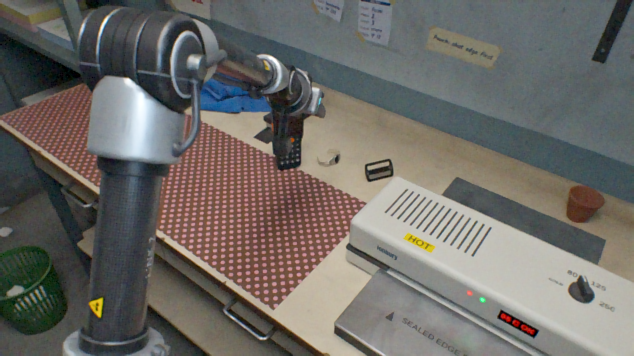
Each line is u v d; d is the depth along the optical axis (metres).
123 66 0.275
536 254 0.706
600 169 0.913
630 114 0.830
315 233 0.876
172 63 0.279
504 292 0.649
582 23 0.802
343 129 1.159
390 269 0.772
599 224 0.917
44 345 1.628
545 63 0.873
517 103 0.947
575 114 0.888
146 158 0.285
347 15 1.089
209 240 0.855
